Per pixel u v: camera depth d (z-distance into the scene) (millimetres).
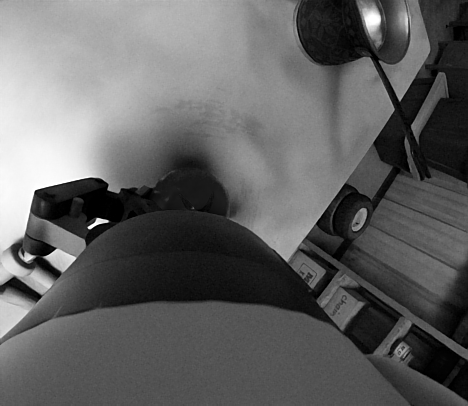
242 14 169
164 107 166
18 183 122
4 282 120
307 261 1386
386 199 1996
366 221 1545
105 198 113
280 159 246
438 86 1364
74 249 70
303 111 240
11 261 114
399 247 1700
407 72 326
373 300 1608
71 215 78
